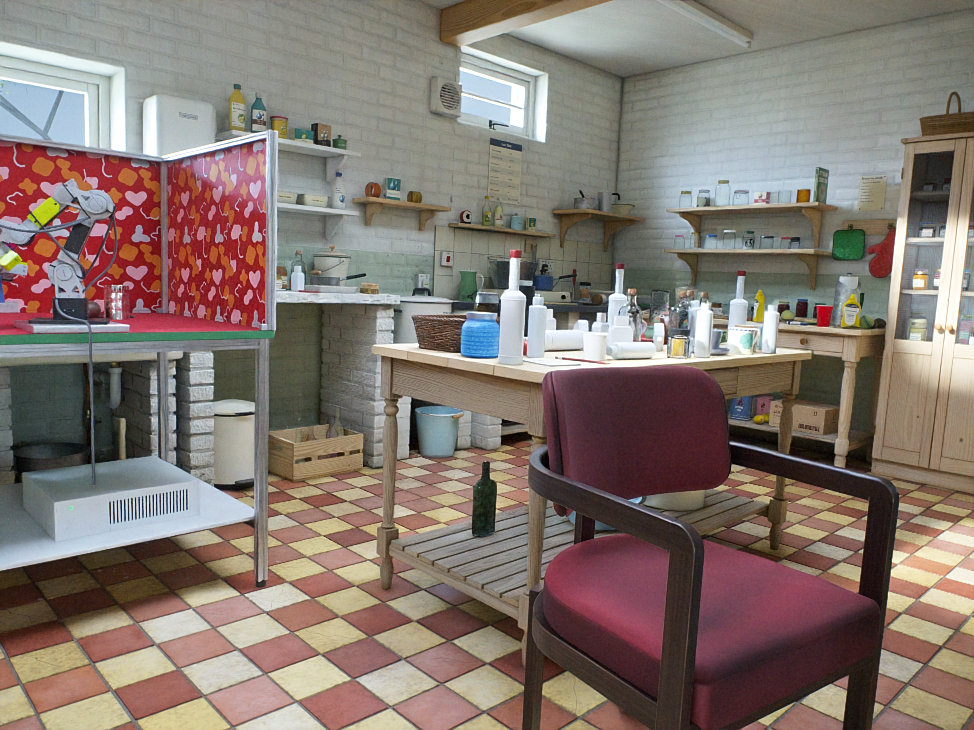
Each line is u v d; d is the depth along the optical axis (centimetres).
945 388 385.2
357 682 179.0
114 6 316.8
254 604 218.4
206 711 163.6
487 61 482.7
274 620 208.9
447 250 461.4
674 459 156.3
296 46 376.9
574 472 137.4
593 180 553.3
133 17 322.3
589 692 178.6
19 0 292.8
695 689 104.1
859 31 438.3
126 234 269.1
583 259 554.5
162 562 245.4
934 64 410.3
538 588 149.3
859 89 440.0
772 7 409.6
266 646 193.5
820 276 463.0
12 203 242.9
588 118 541.0
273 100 371.9
